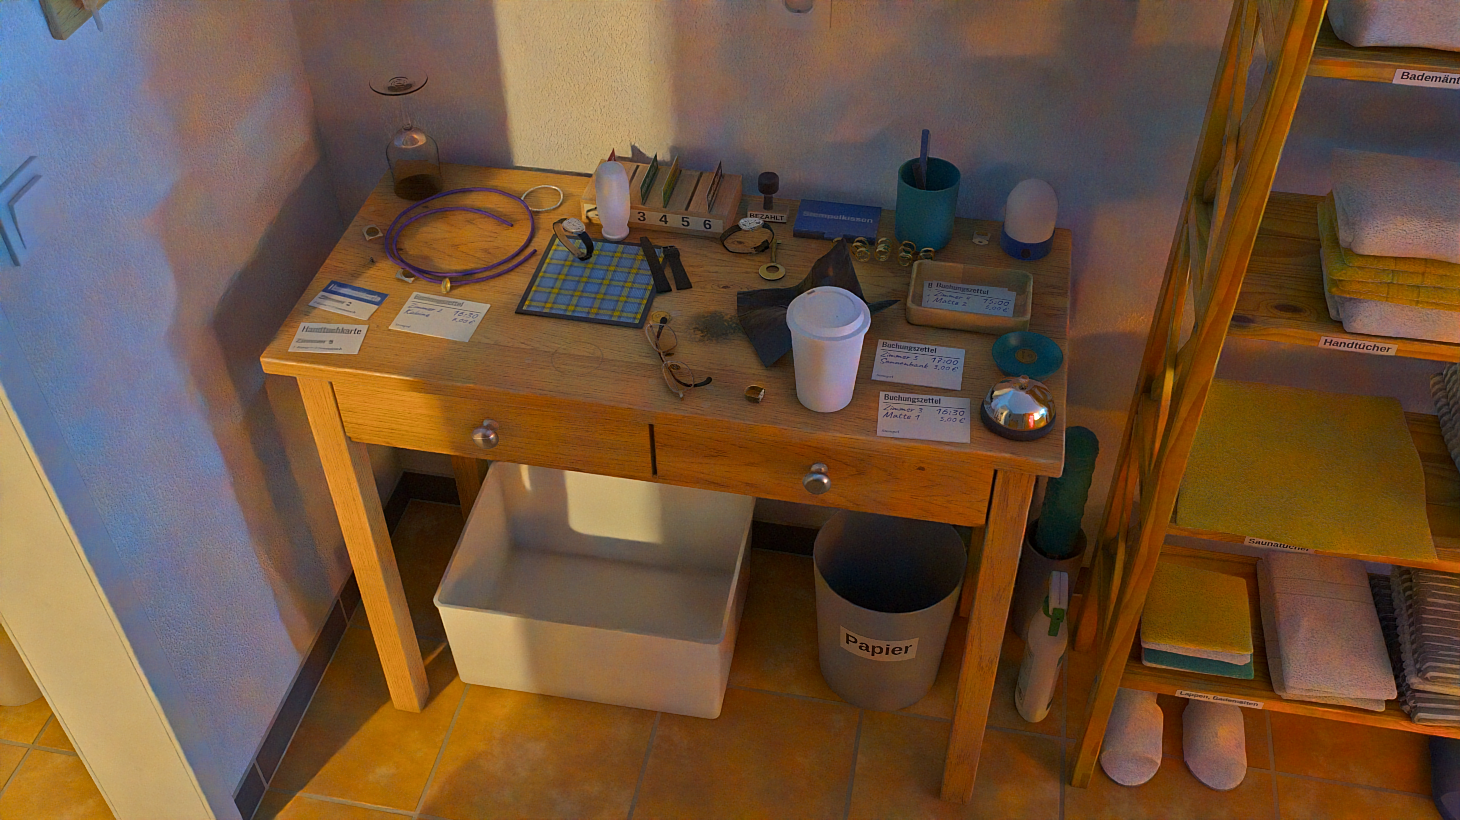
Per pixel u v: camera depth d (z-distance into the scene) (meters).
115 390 1.607
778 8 1.744
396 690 2.176
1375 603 2.005
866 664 2.115
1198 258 1.584
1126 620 1.828
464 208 1.901
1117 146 1.794
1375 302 1.459
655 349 1.662
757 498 2.377
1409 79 1.279
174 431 1.743
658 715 2.207
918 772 2.127
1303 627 1.946
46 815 2.083
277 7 1.860
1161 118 1.756
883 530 2.216
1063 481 2.053
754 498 2.260
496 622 2.111
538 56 1.871
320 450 1.818
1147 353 1.867
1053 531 2.129
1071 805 2.084
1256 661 1.958
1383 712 1.894
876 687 2.155
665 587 2.392
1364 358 1.942
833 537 2.179
